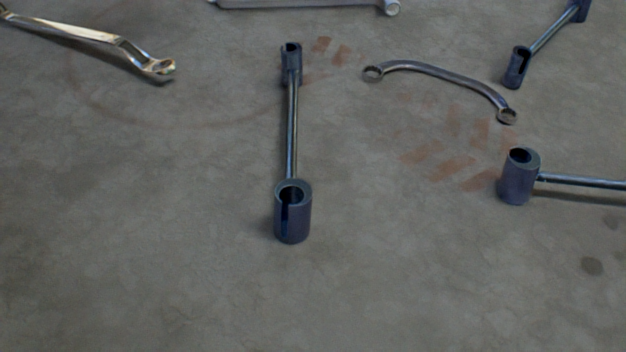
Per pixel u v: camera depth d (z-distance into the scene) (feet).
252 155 2.074
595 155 2.253
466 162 2.156
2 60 2.306
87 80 2.272
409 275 1.783
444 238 1.896
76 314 1.589
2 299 1.598
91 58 2.369
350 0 2.804
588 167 2.201
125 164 1.986
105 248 1.745
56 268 1.681
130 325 1.582
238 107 2.247
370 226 1.901
